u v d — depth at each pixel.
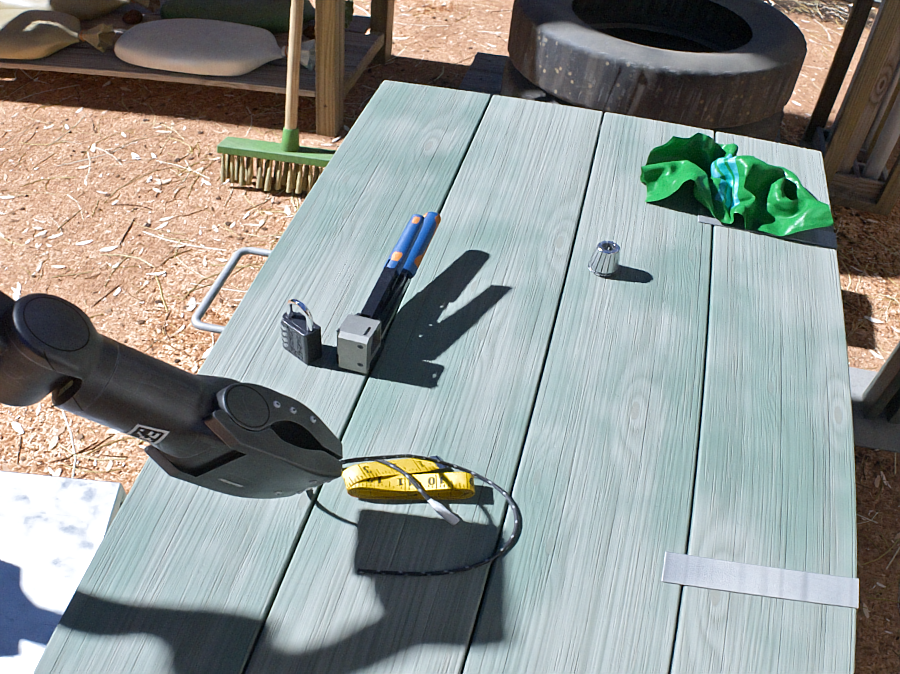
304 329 0.898
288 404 0.699
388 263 0.941
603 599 0.755
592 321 0.998
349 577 0.759
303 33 2.326
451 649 0.715
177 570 0.751
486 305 1.007
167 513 0.792
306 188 2.042
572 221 1.124
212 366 0.920
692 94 1.703
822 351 0.986
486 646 0.719
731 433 0.895
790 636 0.732
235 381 0.687
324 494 0.818
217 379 0.674
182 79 2.161
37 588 0.828
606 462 0.862
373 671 0.697
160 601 0.728
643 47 1.689
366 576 0.760
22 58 2.194
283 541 0.780
